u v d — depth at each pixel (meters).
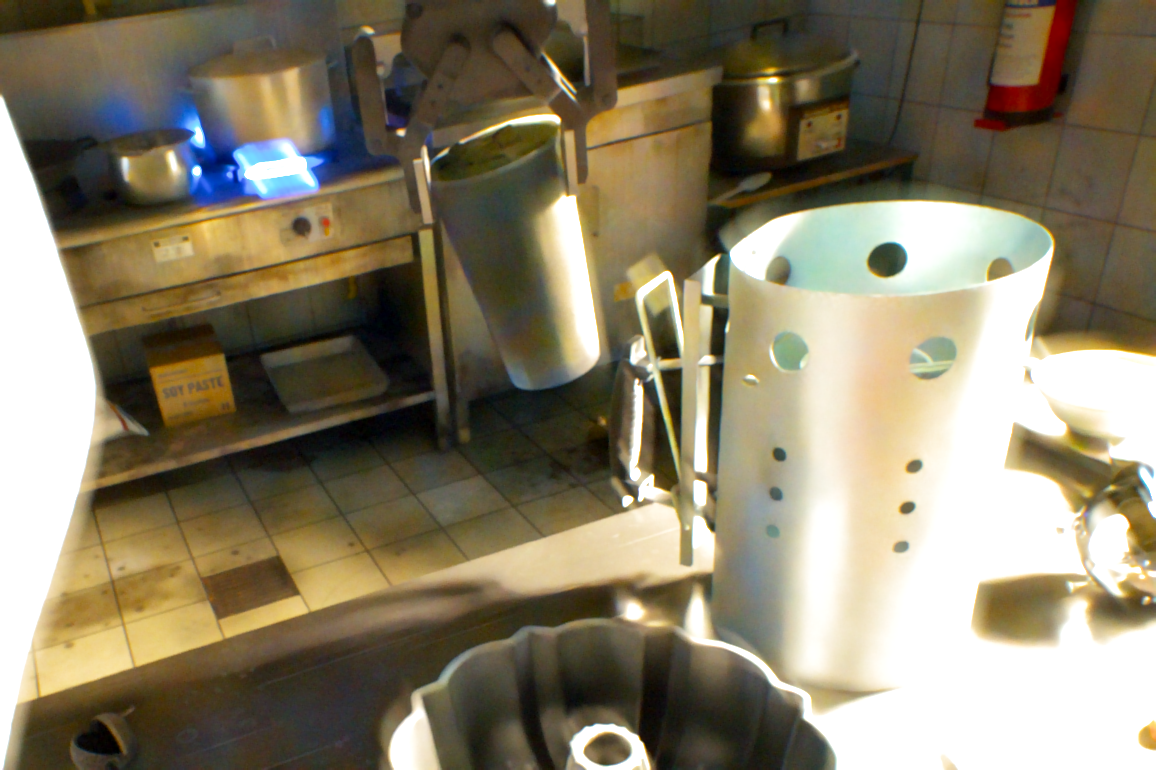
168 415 2.852
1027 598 0.865
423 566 2.502
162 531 2.780
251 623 2.383
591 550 0.991
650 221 2.897
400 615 0.937
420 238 2.663
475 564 0.993
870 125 3.338
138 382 3.160
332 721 0.828
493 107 2.665
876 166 3.067
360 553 2.582
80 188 2.530
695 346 0.796
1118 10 2.581
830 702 0.787
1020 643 0.821
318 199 2.526
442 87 0.583
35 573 0.270
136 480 3.044
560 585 0.949
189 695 0.876
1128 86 2.602
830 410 0.688
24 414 0.254
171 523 2.811
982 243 0.755
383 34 0.582
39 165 2.613
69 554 2.731
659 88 2.707
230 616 2.417
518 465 2.869
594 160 2.754
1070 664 0.797
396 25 3.022
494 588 0.956
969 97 2.995
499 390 2.967
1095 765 0.715
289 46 2.877
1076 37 2.685
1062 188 2.814
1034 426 1.089
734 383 0.748
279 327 3.296
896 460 0.692
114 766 0.779
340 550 2.603
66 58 2.704
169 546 2.711
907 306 0.640
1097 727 0.742
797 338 0.842
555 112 0.596
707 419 0.873
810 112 2.949
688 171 2.870
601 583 0.945
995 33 2.878
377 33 0.584
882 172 3.099
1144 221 2.646
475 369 2.908
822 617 0.769
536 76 0.579
